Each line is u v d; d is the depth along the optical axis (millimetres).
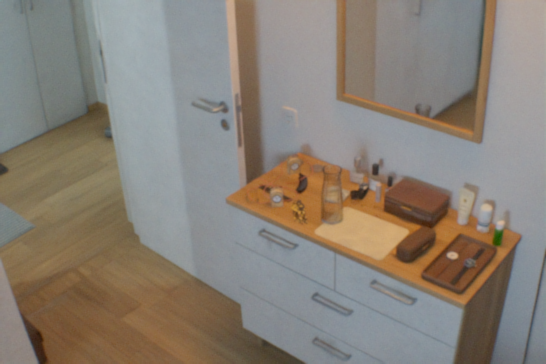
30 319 3074
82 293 3248
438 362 2158
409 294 2111
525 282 2321
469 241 2211
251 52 2726
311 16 2441
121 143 3375
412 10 2139
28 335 2691
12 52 4375
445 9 2058
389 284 2151
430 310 2080
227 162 2745
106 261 3475
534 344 2409
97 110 5145
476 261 2118
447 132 2249
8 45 4329
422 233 2187
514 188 2191
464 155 2270
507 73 2027
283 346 2719
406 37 2202
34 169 4359
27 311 3124
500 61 2025
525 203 2186
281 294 2564
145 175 3255
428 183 2426
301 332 2590
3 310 2303
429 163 2384
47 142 4700
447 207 2348
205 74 2601
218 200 2907
